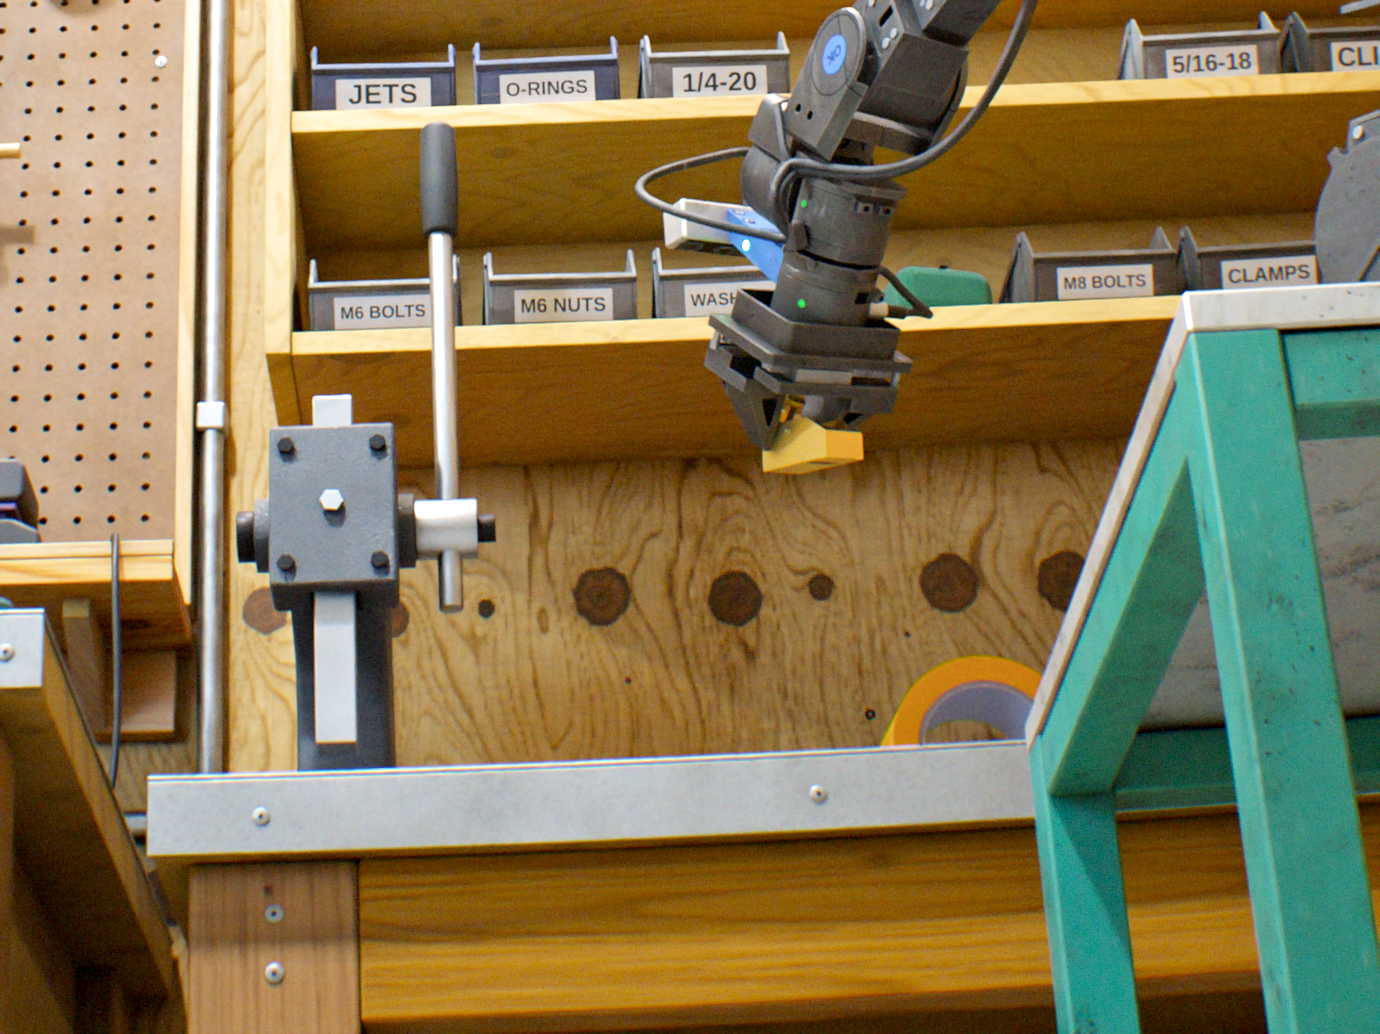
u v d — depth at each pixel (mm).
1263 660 1027
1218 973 1582
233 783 1619
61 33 2547
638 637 2294
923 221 2451
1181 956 1587
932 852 1619
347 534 1957
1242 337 1092
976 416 2335
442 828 1607
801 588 2315
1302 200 2453
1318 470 1203
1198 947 1590
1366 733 1444
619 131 2313
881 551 2331
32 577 2159
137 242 2443
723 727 2257
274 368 2212
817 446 1824
